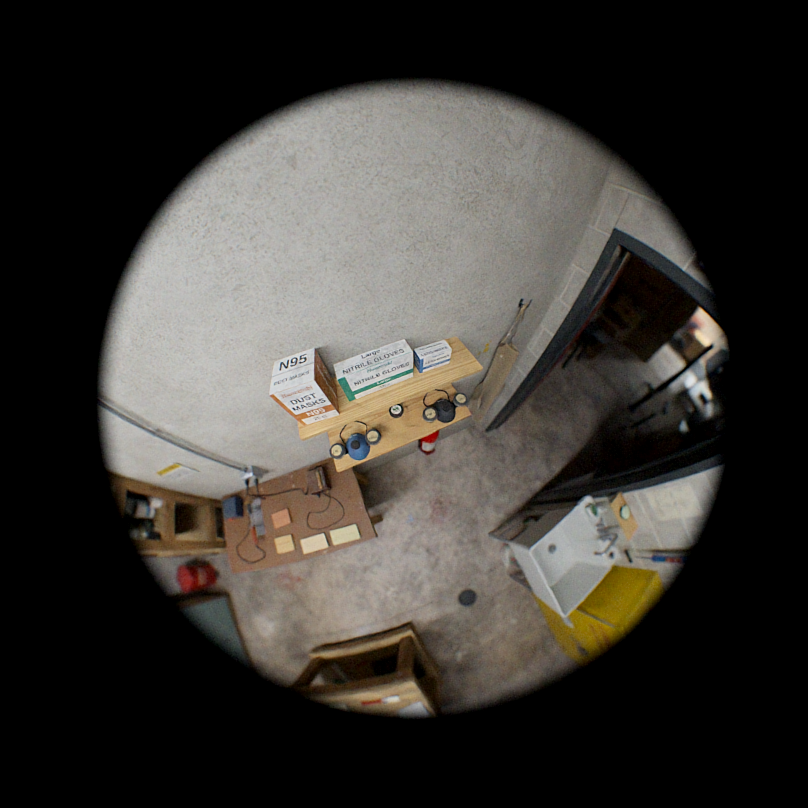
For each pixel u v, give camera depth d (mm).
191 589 743
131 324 169
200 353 342
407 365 602
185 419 438
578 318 781
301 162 175
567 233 500
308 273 362
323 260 355
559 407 2298
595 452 1919
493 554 1451
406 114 152
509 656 832
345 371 523
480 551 1477
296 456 1018
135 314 166
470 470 1918
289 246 294
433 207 342
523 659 784
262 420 660
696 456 329
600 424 2128
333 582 1306
